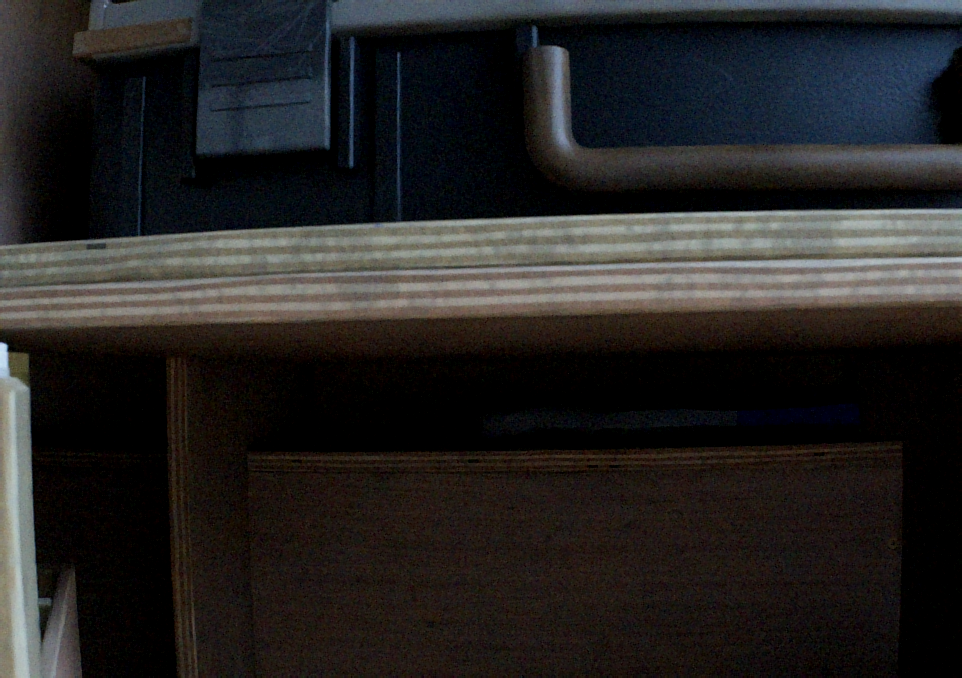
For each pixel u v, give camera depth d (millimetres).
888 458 533
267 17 286
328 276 241
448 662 561
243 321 244
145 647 587
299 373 689
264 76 284
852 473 535
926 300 221
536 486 560
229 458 551
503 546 560
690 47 280
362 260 242
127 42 298
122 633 590
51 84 362
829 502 536
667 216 232
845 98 273
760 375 687
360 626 569
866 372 663
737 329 312
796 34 276
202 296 246
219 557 528
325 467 577
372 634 568
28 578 185
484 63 288
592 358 641
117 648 590
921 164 255
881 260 225
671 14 278
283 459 581
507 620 558
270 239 245
